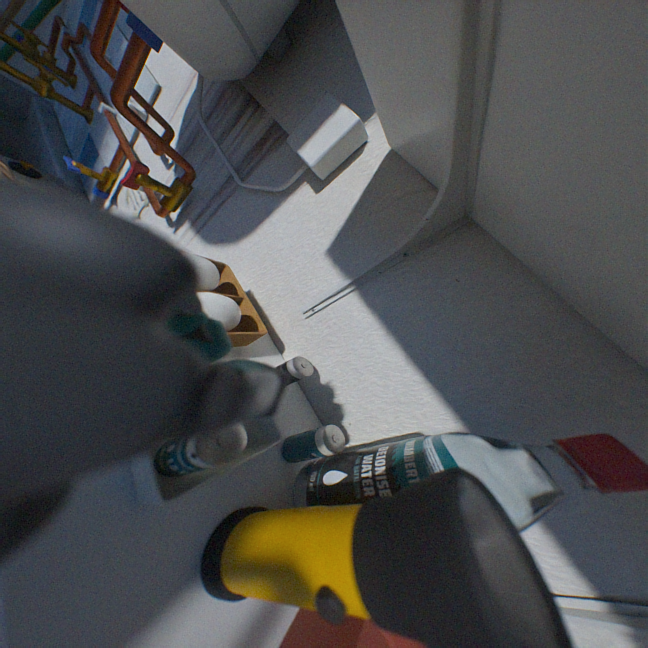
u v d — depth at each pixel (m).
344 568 0.094
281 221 0.329
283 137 0.324
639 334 0.137
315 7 0.294
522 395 0.198
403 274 0.246
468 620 0.061
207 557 0.137
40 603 0.098
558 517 0.188
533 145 0.101
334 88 0.282
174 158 0.360
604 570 0.176
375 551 0.089
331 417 0.294
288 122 0.319
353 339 0.277
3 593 0.094
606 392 0.174
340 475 0.187
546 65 0.075
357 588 0.086
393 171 0.249
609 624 0.167
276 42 0.302
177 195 0.412
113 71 0.333
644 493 0.165
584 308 0.166
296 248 0.316
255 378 0.064
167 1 0.188
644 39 0.054
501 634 0.056
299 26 0.307
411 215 0.241
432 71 0.117
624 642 0.172
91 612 0.105
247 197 0.362
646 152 0.070
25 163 0.578
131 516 0.132
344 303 0.282
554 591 0.191
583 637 0.183
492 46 0.083
